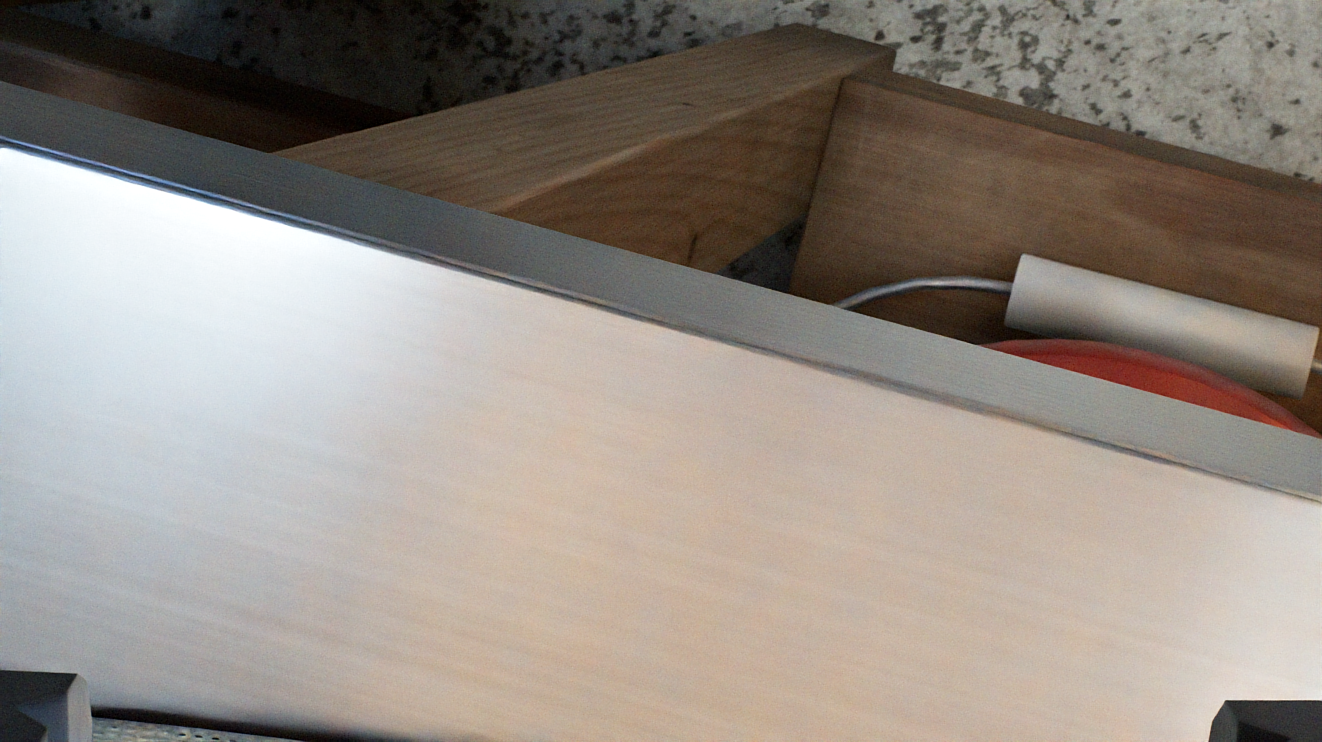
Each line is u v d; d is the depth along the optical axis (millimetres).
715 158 809
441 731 302
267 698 305
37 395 305
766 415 294
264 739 301
